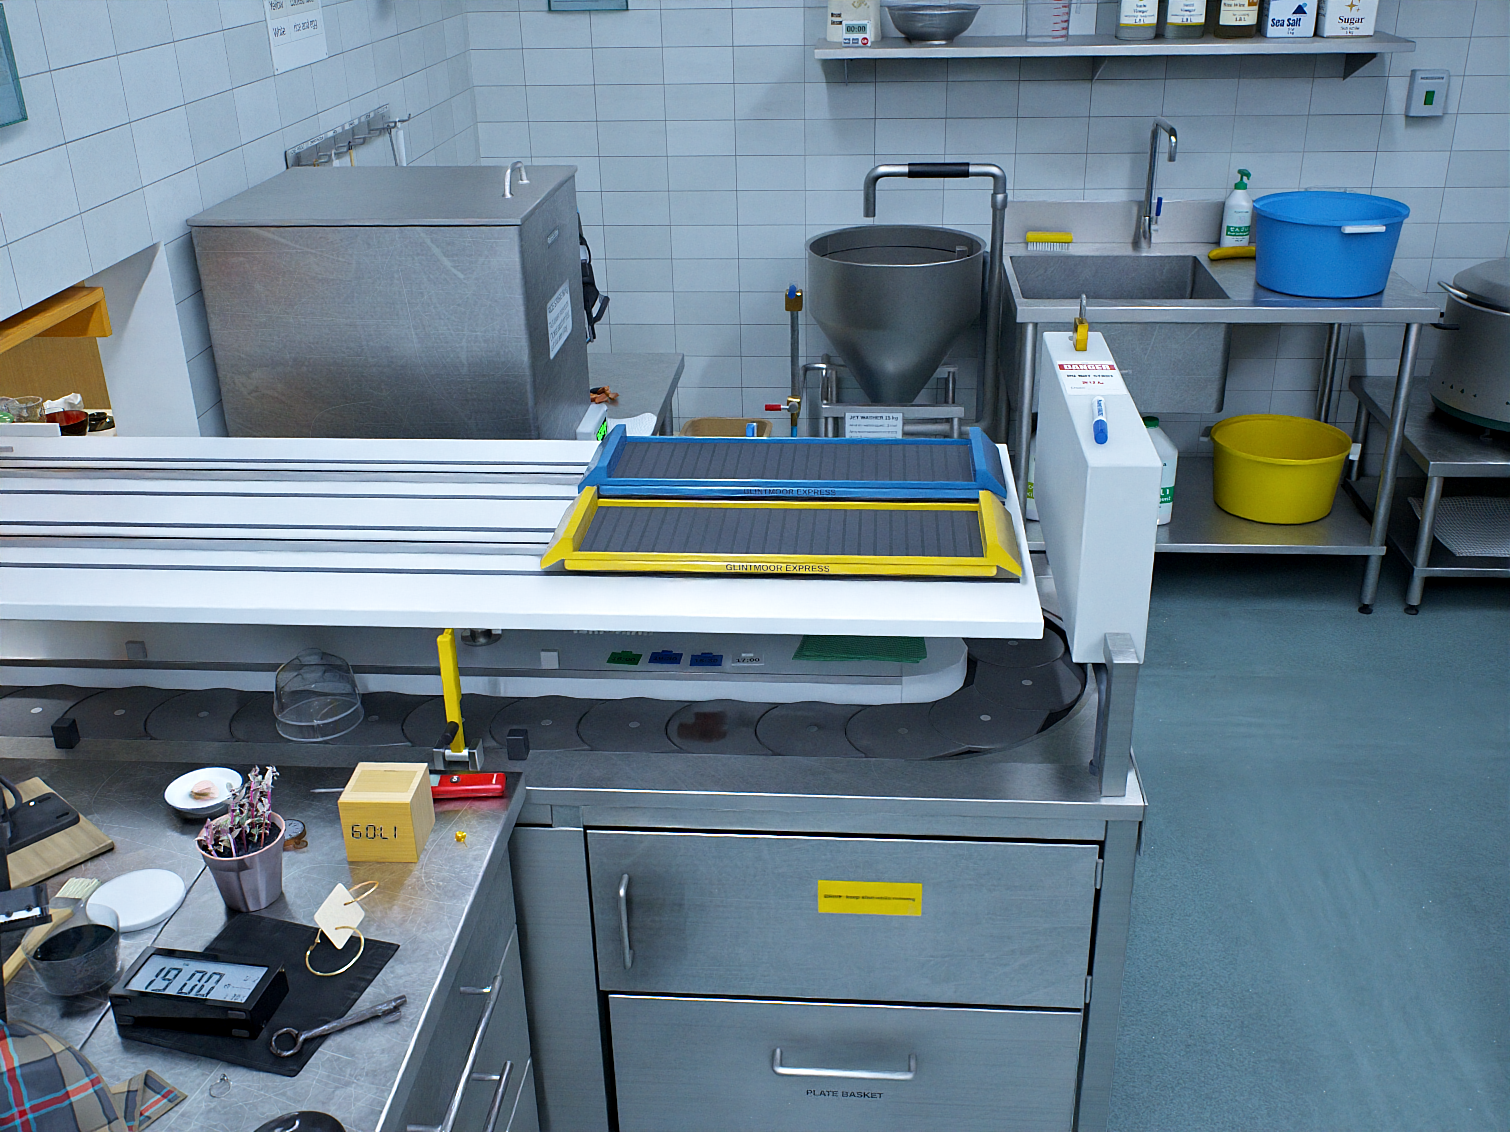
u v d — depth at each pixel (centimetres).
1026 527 404.4
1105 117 414.6
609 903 189.6
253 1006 137.2
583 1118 206.0
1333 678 366.2
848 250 418.6
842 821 182.6
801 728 196.6
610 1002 196.7
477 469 222.5
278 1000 141.9
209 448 233.1
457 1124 163.1
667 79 419.4
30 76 203.5
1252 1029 256.2
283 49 288.4
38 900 118.2
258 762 188.8
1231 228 413.8
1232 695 359.6
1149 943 277.2
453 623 180.2
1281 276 370.5
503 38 418.1
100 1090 125.4
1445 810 314.3
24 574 191.4
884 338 386.5
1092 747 188.8
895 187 427.2
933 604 178.4
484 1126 161.5
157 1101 131.4
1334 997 263.0
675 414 461.8
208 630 219.0
